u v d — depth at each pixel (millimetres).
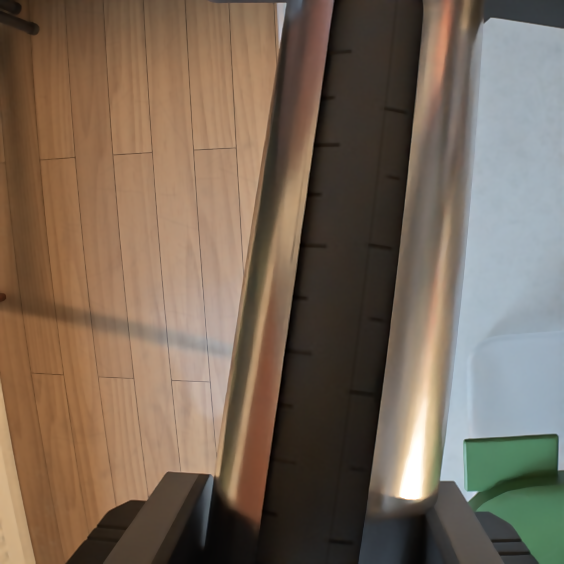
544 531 169
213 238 1141
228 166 1111
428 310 84
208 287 1161
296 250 85
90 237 1188
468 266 335
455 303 89
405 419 81
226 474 86
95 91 1131
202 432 1222
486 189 326
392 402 81
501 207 326
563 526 168
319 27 91
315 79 89
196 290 1167
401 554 80
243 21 1057
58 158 1170
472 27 94
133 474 1272
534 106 313
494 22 309
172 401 1221
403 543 80
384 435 80
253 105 1082
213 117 1099
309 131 88
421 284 84
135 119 1127
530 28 306
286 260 86
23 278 1234
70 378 1257
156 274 1176
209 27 1070
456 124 89
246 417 85
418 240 84
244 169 1106
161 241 1161
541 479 171
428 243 85
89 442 1278
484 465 175
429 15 88
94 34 1111
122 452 1267
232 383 90
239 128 1094
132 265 1182
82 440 1281
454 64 90
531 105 313
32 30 1111
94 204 1173
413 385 82
